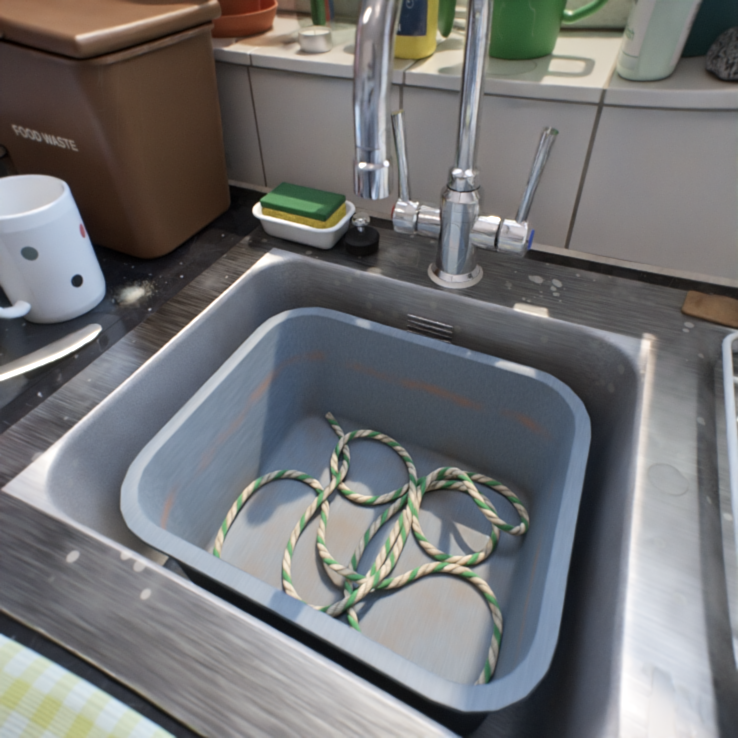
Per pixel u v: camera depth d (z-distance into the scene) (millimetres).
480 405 523
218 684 272
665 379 421
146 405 457
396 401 571
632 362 441
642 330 465
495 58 544
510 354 516
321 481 561
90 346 476
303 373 599
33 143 538
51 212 455
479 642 441
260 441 561
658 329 465
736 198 475
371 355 557
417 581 479
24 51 462
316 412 629
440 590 473
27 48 460
